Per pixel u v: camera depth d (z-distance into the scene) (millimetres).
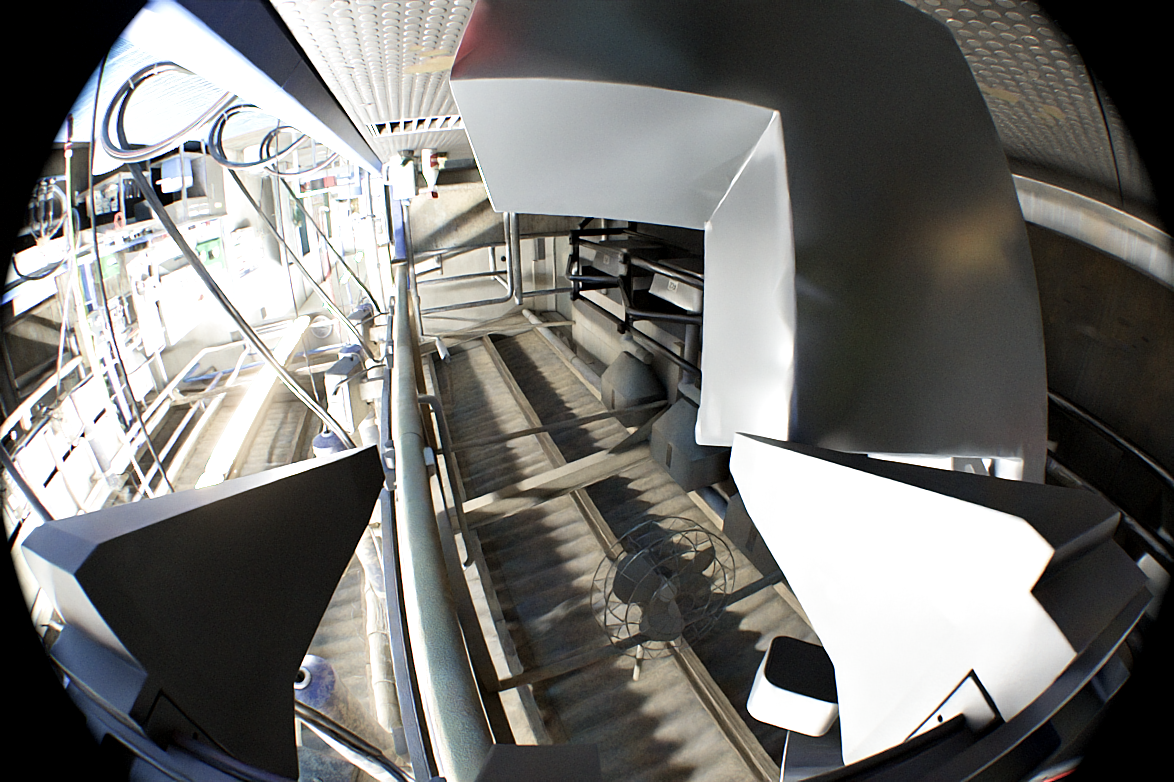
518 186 164
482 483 3422
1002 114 378
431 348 5414
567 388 4440
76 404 1472
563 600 2419
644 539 2711
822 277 102
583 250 4016
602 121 121
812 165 104
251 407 2530
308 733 1641
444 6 320
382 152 1670
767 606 2145
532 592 2495
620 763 1570
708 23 106
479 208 2977
